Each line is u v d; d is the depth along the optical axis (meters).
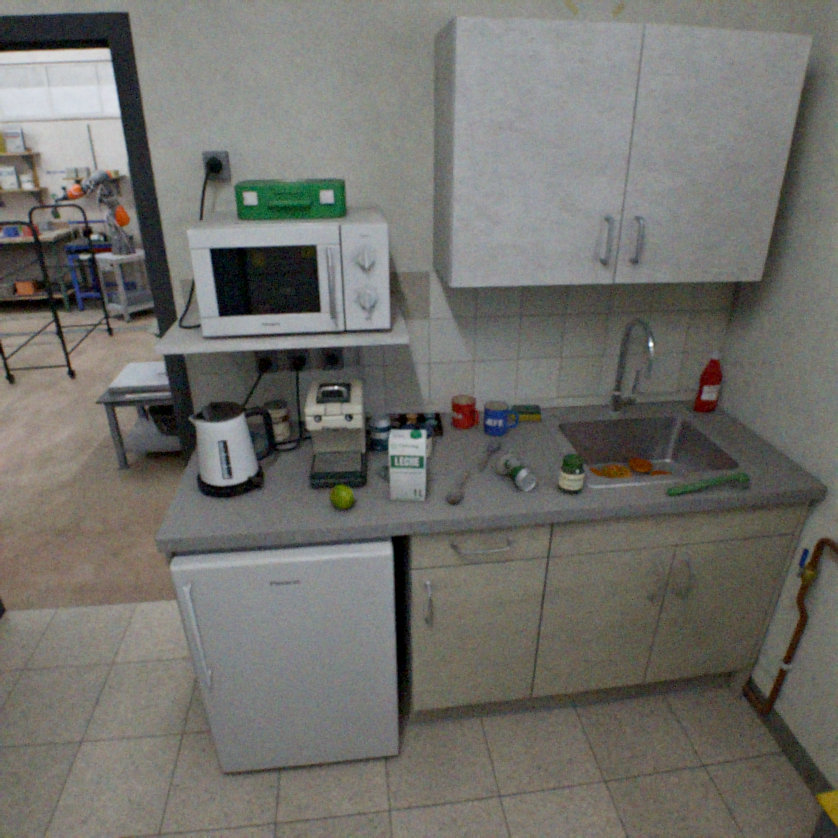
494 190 1.468
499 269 1.556
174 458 3.629
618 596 1.758
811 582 1.654
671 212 1.546
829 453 1.637
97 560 2.751
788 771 1.807
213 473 1.576
